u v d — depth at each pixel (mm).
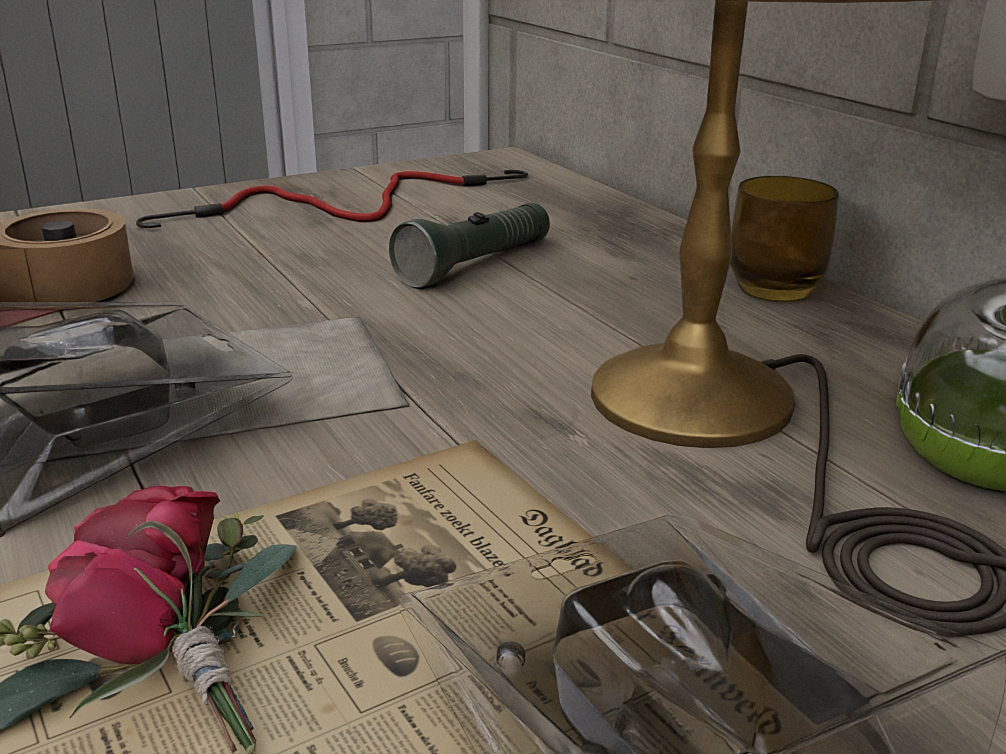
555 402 655
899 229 792
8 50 1886
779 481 572
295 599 475
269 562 473
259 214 1005
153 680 426
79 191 2045
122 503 456
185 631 422
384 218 997
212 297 809
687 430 604
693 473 579
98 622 402
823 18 812
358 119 2440
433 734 401
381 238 943
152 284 833
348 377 678
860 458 596
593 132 1125
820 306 805
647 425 611
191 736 399
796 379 688
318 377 677
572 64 1133
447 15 2448
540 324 767
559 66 1156
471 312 787
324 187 1092
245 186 1093
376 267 874
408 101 2486
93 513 455
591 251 917
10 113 1929
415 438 611
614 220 999
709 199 594
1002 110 695
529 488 562
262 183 1104
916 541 516
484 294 821
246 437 610
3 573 490
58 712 410
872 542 512
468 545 514
